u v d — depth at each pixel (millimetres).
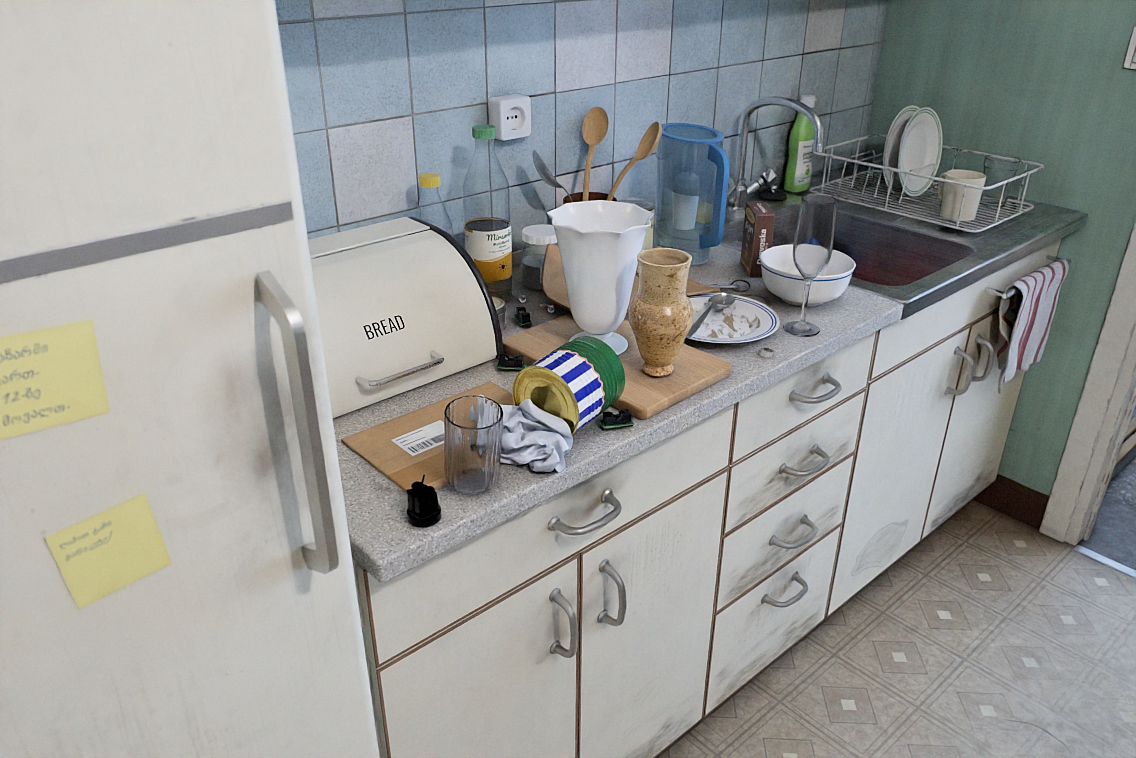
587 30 1620
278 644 874
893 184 2082
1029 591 2161
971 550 2298
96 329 653
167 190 653
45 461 662
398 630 1040
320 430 818
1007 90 2091
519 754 1305
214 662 830
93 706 761
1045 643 2008
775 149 2132
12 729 719
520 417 1079
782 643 1815
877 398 1706
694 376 1262
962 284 1687
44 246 611
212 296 704
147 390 695
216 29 636
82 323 644
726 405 1274
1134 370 2077
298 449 809
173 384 708
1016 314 2027
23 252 604
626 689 1450
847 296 1575
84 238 626
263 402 768
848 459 1715
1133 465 2656
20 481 655
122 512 716
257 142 685
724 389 1267
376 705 1080
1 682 699
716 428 1354
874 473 1825
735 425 1387
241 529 799
